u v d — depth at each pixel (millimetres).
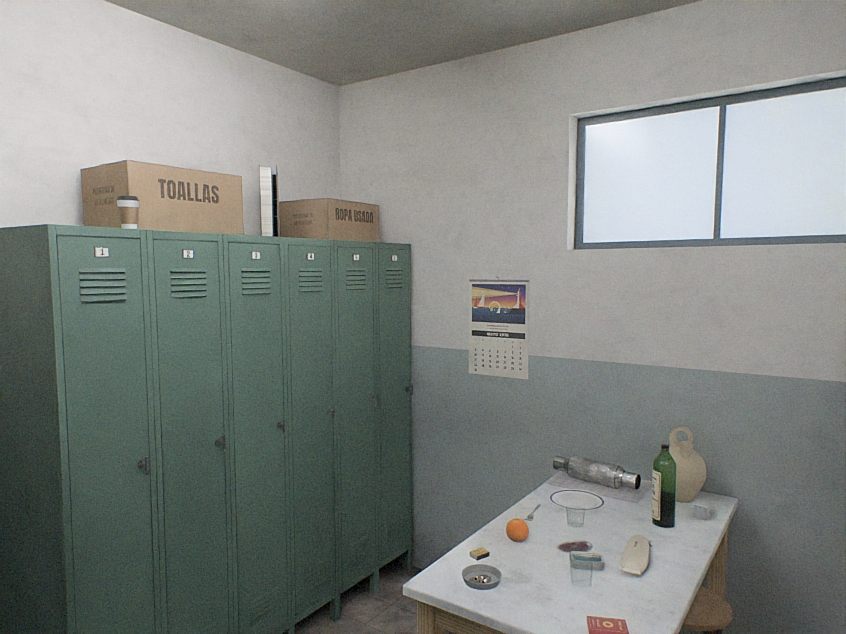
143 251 2035
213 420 2291
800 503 2358
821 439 2304
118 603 2028
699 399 2529
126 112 2495
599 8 2475
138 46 2526
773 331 2363
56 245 1817
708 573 2460
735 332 2436
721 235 2537
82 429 1902
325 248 2737
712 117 2525
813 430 2315
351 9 2467
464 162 3070
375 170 3393
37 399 1912
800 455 2345
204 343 2243
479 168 3025
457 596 1726
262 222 2691
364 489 3045
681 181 2607
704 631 2139
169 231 2109
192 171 2284
